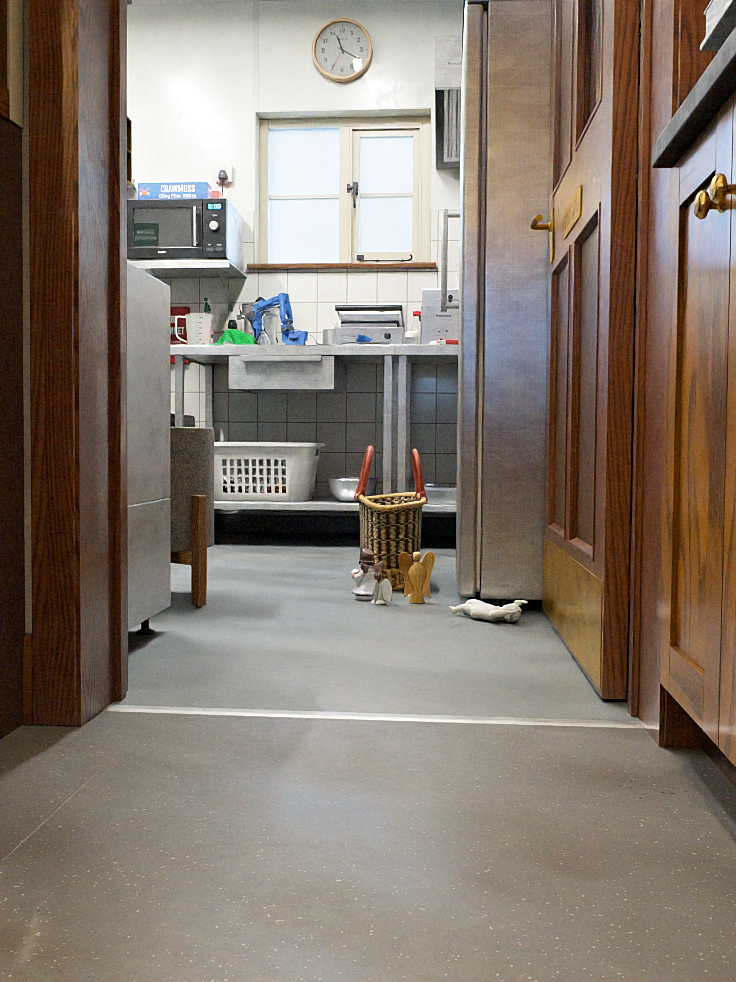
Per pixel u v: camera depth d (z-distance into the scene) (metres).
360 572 2.858
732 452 1.107
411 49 4.768
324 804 1.238
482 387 2.665
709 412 1.235
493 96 2.617
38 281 1.537
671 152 1.364
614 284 1.701
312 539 4.661
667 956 0.873
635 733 1.554
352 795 1.270
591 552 1.875
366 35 4.734
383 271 4.821
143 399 2.147
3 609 1.501
